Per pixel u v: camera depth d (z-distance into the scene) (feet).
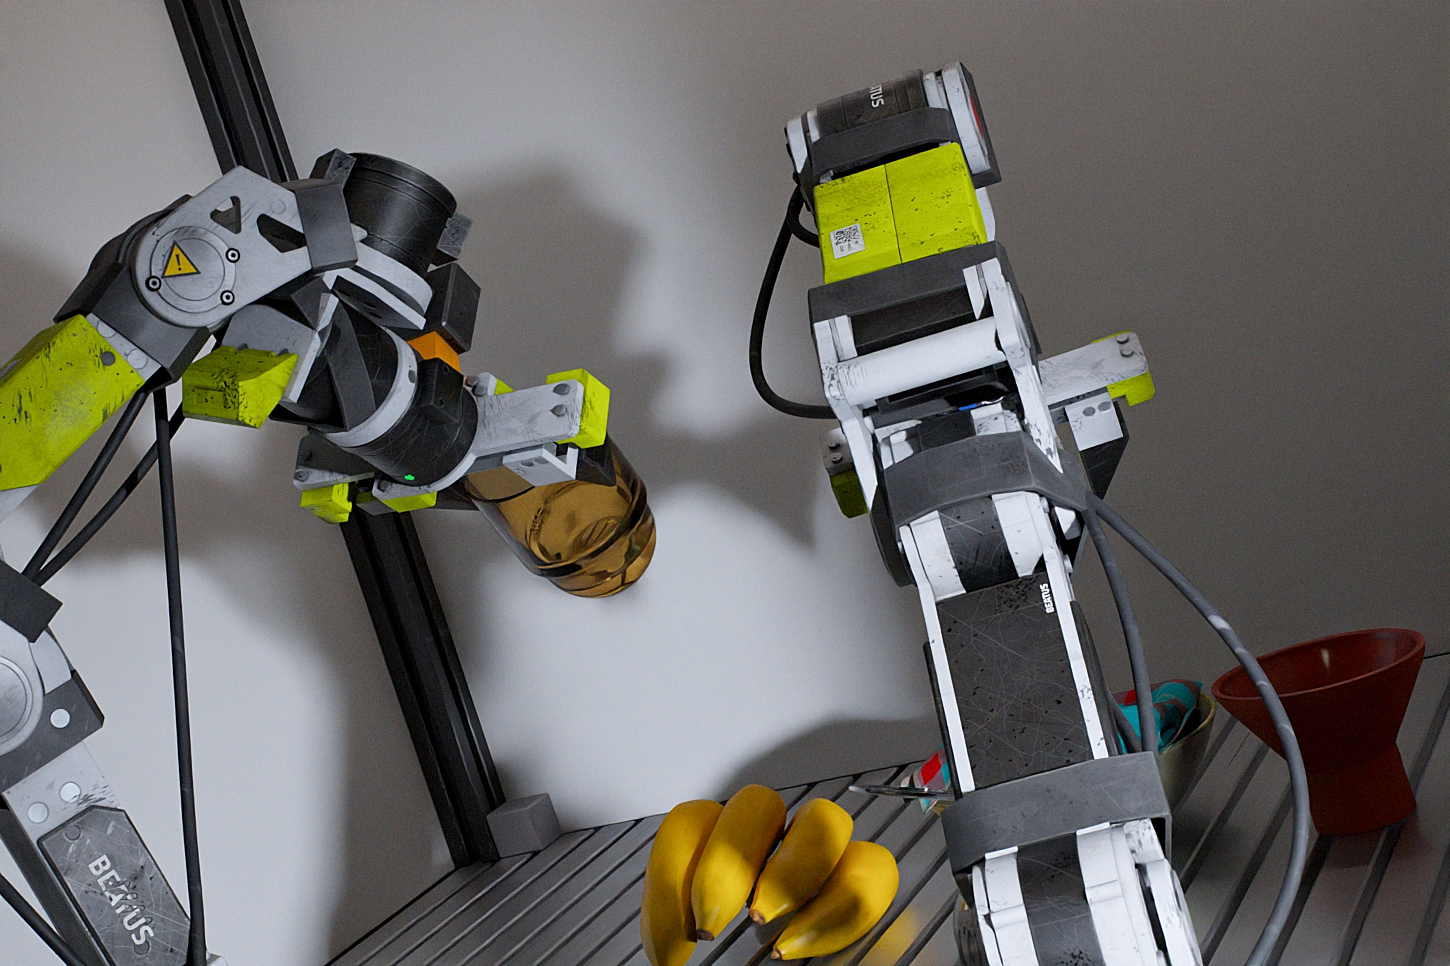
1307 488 5.475
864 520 5.889
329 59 6.165
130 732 5.398
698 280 5.918
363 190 3.642
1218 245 5.434
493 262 6.114
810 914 4.645
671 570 6.111
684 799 6.235
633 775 6.275
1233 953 4.021
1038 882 2.870
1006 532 3.202
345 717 6.116
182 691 3.503
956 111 3.588
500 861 6.307
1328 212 5.330
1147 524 5.630
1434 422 5.341
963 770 3.079
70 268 5.593
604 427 3.786
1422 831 4.323
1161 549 5.630
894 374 3.175
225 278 3.451
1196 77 5.374
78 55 5.805
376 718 6.233
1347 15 5.229
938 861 5.108
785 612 6.018
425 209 3.665
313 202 3.523
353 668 6.196
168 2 6.151
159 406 3.621
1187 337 5.503
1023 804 2.987
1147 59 5.406
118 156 5.848
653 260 5.950
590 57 5.899
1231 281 5.440
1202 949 4.098
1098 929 2.820
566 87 5.939
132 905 3.359
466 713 6.366
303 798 5.888
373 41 6.108
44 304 5.485
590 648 6.244
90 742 5.277
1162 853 3.012
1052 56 5.483
